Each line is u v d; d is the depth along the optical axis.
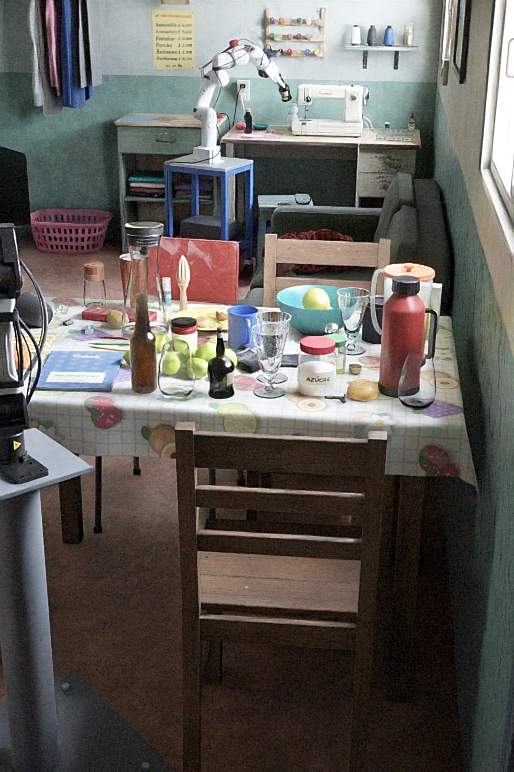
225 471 3.756
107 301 3.066
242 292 5.751
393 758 2.418
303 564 2.337
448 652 2.790
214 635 2.188
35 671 2.241
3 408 2.047
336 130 5.946
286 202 5.782
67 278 5.969
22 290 5.746
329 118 6.309
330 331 2.617
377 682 2.671
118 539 3.312
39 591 2.186
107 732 2.471
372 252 3.294
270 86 6.282
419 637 2.850
